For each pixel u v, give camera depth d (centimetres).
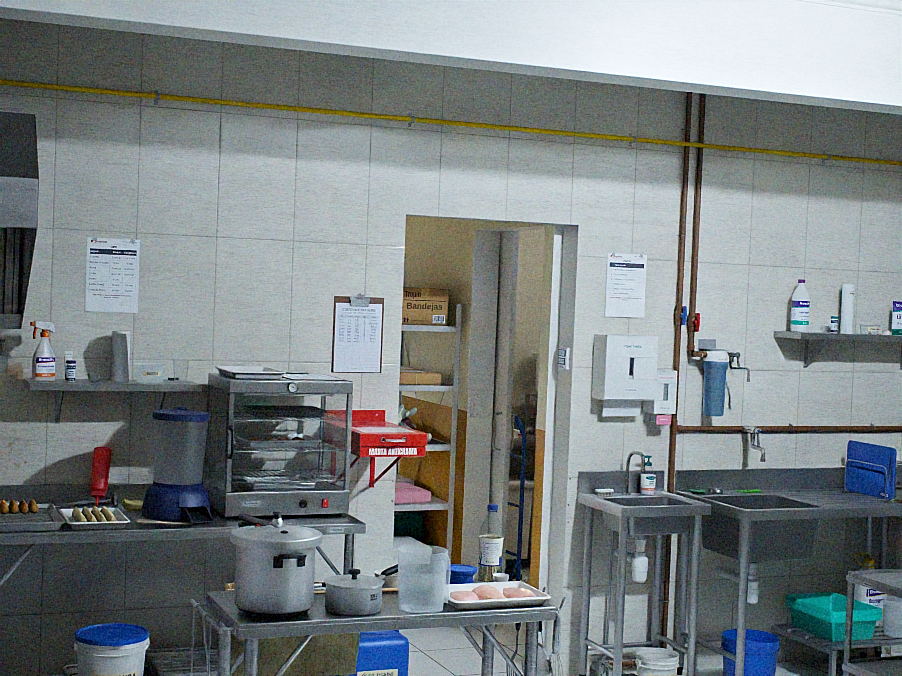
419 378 740.1
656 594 652.3
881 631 670.9
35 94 542.0
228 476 529.7
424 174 605.8
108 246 555.4
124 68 554.5
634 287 648.1
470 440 740.4
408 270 827.0
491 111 616.5
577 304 637.6
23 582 549.1
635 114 644.4
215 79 568.7
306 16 453.9
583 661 638.7
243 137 574.3
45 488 547.2
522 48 484.1
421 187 605.5
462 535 741.3
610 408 640.8
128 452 562.4
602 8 495.3
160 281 564.1
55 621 554.6
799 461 689.3
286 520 534.3
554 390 651.9
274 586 375.0
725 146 658.8
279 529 382.9
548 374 650.3
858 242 696.7
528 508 885.0
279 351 584.6
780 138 675.8
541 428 655.2
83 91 544.9
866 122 695.0
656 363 640.5
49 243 546.7
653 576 660.1
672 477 657.4
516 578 772.2
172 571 571.6
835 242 691.3
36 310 546.0
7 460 544.5
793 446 687.5
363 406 600.1
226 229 573.4
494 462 744.0
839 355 695.5
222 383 539.0
